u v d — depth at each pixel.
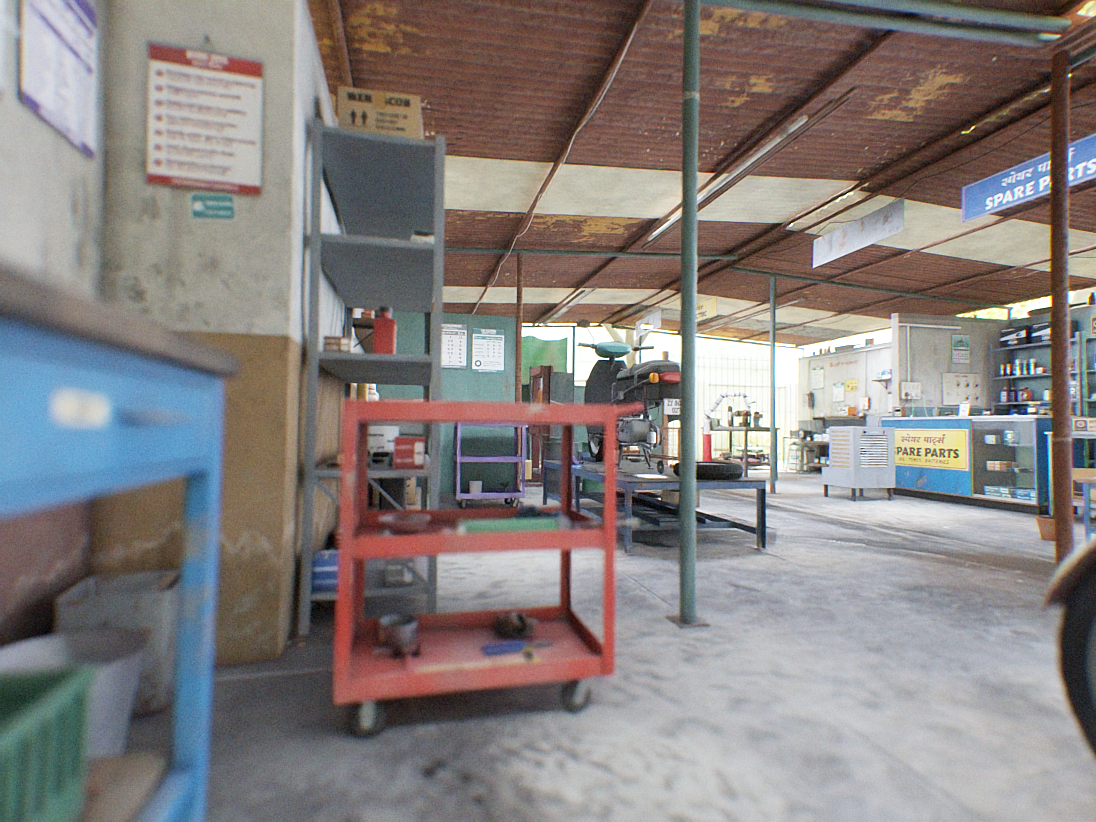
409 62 2.744
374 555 1.306
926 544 3.740
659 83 3.030
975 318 7.339
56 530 1.496
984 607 2.412
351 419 1.299
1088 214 4.868
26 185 1.361
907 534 4.093
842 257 6.236
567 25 2.542
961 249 5.777
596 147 3.682
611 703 1.502
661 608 2.297
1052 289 2.631
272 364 1.780
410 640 1.610
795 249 6.043
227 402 1.747
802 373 11.244
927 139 3.836
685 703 1.509
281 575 1.768
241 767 1.217
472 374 5.423
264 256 1.785
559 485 5.731
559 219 4.950
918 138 3.816
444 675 1.335
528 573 2.816
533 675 1.386
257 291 1.777
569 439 1.855
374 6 2.399
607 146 3.689
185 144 1.735
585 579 2.719
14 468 0.486
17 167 1.332
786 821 1.070
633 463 5.004
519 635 1.665
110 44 1.706
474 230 5.141
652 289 7.826
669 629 2.059
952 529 4.349
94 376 0.601
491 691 1.560
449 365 5.364
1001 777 1.230
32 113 1.383
